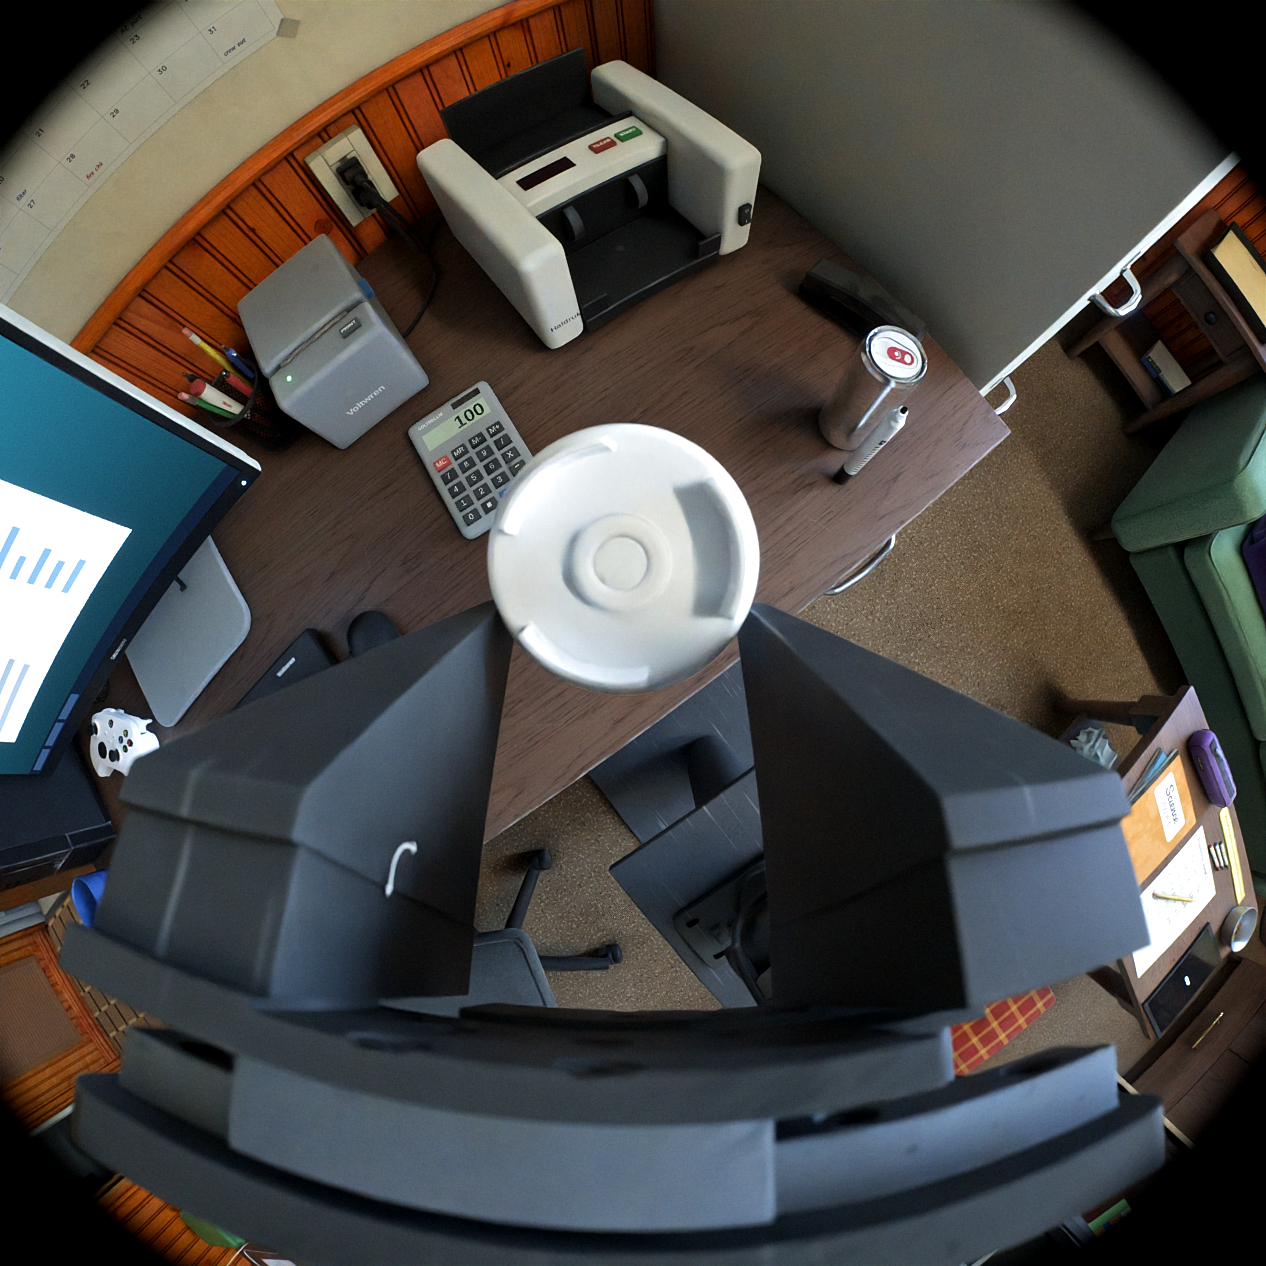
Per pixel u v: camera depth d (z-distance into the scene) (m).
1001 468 1.179
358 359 0.432
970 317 0.457
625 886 0.485
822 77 0.353
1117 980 0.789
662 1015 0.074
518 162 0.410
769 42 0.355
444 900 0.077
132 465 0.317
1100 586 1.128
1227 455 0.633
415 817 0.068
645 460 0.103
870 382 0.364
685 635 0.109
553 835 1.225
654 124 0.399
